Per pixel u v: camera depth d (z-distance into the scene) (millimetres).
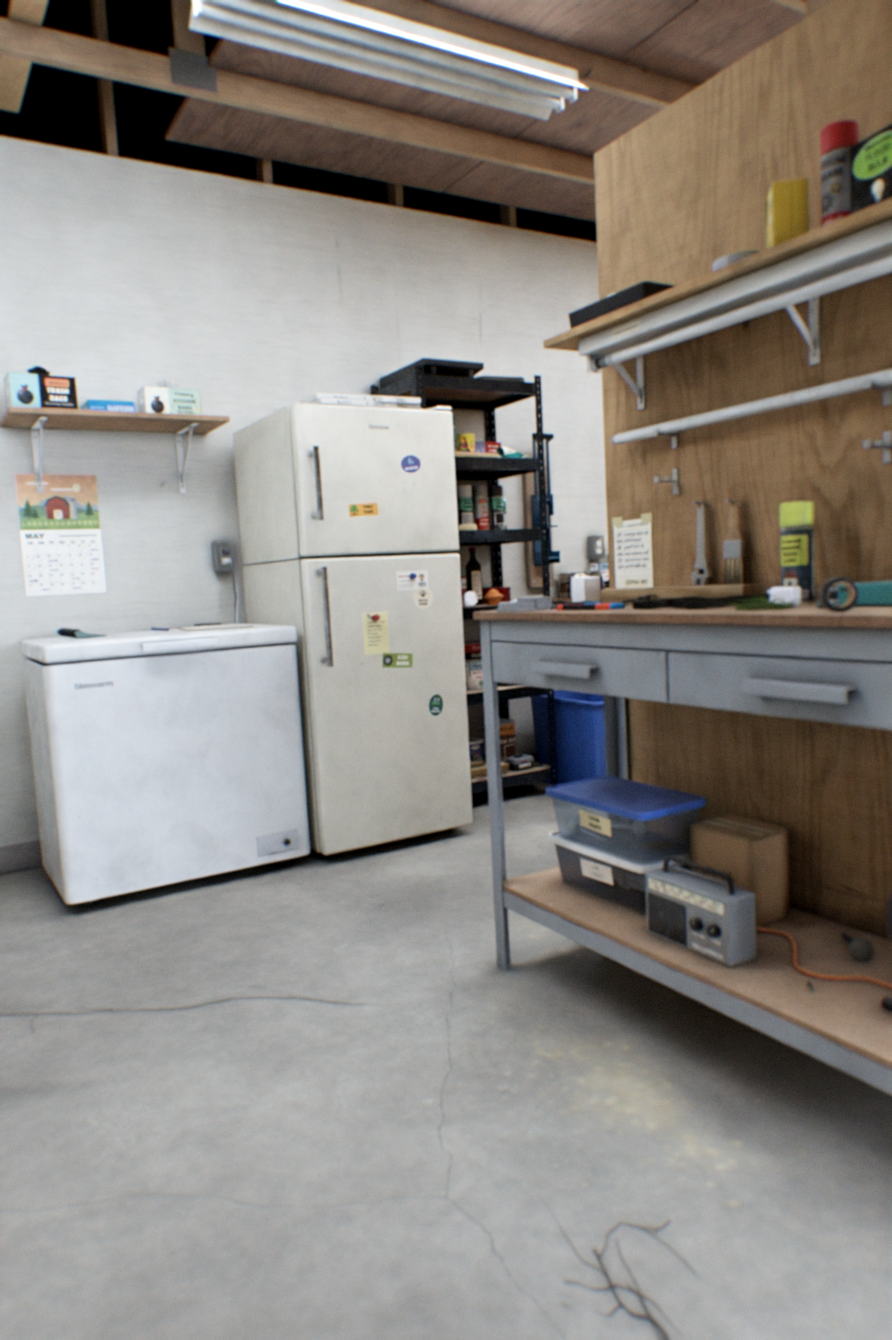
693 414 2190
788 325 1943
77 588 3463
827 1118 1647
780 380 1973
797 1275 1289
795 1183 1479
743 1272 1300
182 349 3610
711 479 2162
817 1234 1365
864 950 1765
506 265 4348
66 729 2847
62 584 3435
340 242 3918
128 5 3569
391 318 4061
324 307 3899
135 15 3584
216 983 2347
